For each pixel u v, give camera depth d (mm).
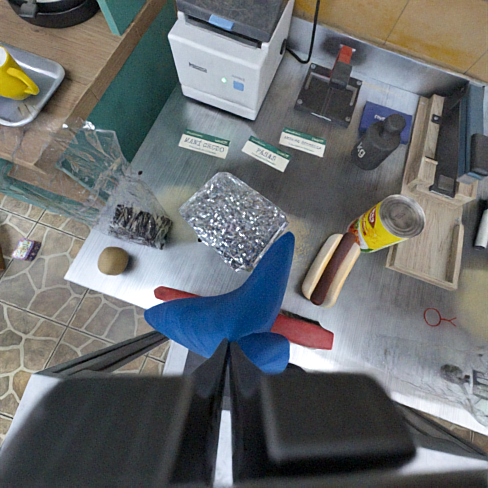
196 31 364
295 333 319
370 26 472
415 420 446
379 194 454
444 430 409
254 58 360
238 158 447
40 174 727
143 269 382
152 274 381
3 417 1006
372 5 443
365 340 384
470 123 409
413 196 452
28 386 300
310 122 482
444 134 464
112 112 474
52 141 373
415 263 418
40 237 1203
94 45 422
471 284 424
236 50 361
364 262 417
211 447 61
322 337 321
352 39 471
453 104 467
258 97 419
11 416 1010
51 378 304
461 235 424
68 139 398
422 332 395
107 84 434
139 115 554
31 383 301
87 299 1150
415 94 525
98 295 1158
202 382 71
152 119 606
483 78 488
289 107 487
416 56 492
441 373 373
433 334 396
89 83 401
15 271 1153
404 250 423
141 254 387
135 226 369
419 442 342
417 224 332
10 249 1176
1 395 1025
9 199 1237
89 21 434
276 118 477
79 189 726
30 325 1101
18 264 1162
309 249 414
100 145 474
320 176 453
